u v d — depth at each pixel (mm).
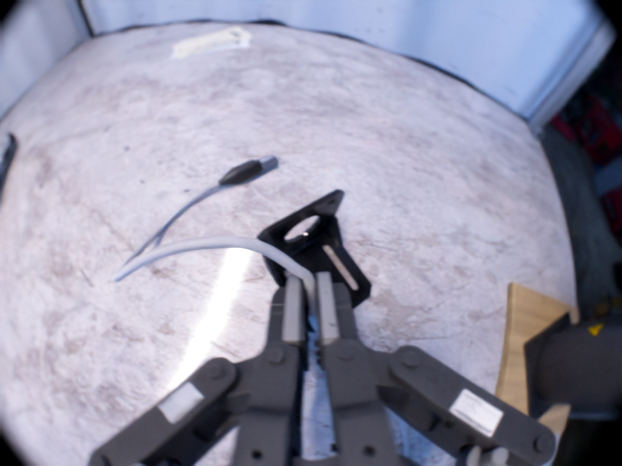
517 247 171
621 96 1334
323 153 189
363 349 64
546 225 188
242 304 135
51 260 126
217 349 122
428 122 226
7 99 209
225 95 214
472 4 189
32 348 92
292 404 50
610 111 1721
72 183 158
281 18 316
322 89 229
